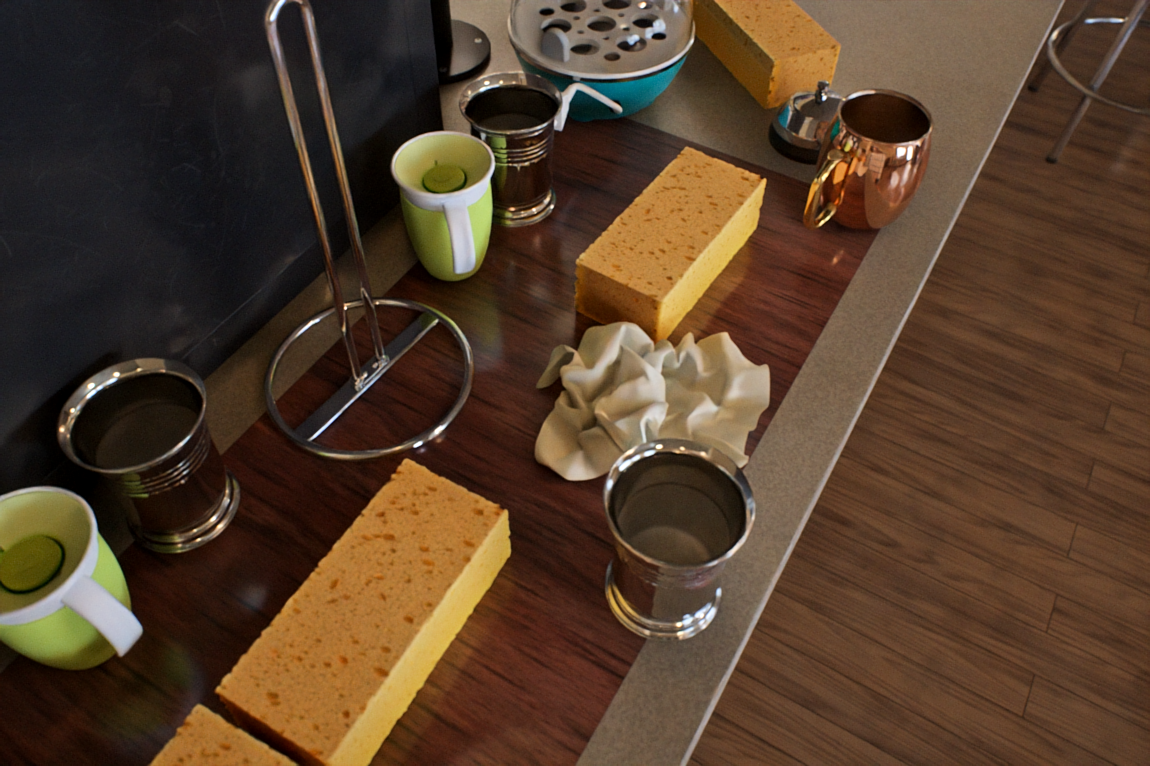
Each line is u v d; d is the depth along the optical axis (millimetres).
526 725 567
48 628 520
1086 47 2772
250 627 605
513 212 851
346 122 735
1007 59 1044
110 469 554
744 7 1000
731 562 640
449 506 599
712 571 546
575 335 771
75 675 584
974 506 1751
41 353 570
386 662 533
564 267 822
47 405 590
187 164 611
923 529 1718
